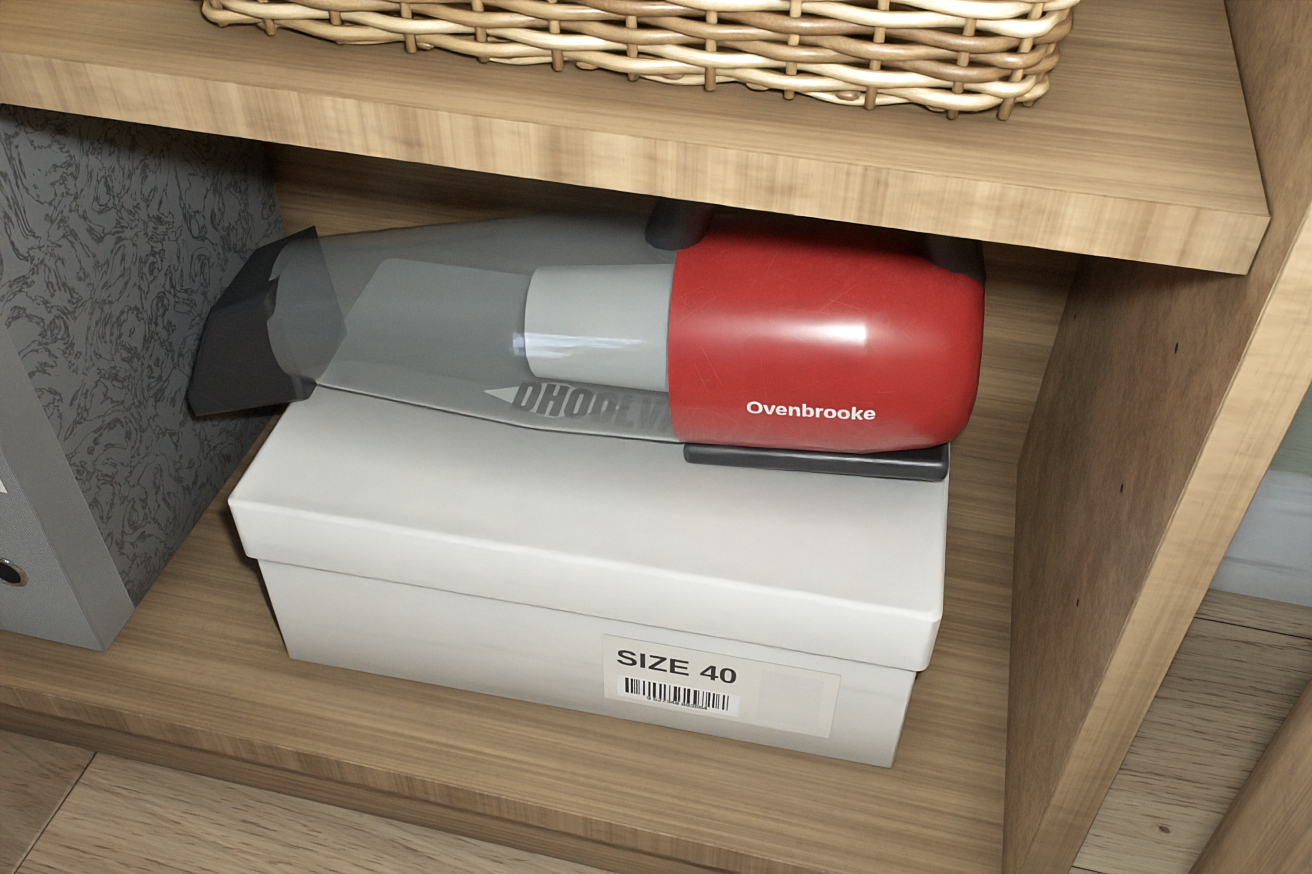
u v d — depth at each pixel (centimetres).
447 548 53.4
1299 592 76.6
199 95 37.0
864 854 55.3
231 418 71.5
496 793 57.4
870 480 55.9
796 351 49.4
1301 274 29.9
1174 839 65.6
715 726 59.1
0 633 64.2
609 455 57.0
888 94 34.7
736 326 49.8
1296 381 31.9
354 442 57.6
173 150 61.6
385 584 56.9
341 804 66.2
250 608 65.4
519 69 37.2
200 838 65.3
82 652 63.3
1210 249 32.4
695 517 54.1
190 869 64.0
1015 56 32.7
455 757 58.8
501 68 37.2
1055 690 49.4
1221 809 66.9
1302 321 30.7
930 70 33.4
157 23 39.3
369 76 36.8
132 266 59.9
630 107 35.5
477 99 35.8
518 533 53.4
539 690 60.2
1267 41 35.0
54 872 63.9
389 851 64.7
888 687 54.2
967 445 73.7
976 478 72.9
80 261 56.1
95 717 61.7
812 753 59.0
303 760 59.5
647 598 52.9
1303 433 70.4
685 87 36.4
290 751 59.2
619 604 53.6
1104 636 42.2
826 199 34.1
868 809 56.9
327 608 59.2
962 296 49.1
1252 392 32.4
